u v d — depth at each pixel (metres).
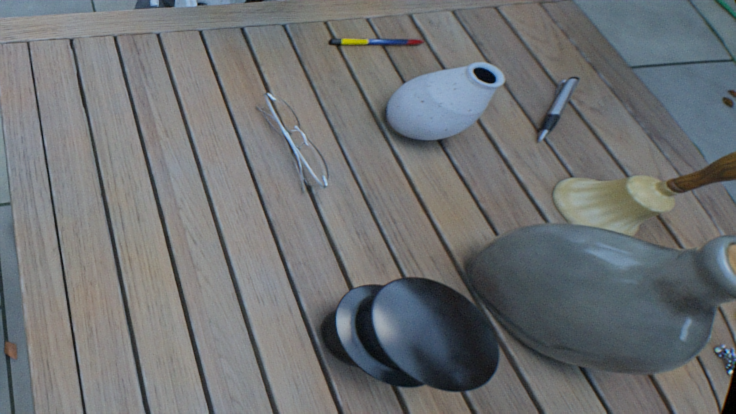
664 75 1.586
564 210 0.554
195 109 0.610
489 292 0.495
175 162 0.576
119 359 0.476
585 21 0.688
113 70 0.635
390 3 0.700
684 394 0.476
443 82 0.533
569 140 0.602
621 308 0.405
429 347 0.378
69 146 0.582
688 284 0.370
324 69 0.644
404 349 0.382
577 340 0.439
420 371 0.377
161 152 0.582
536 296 0.454
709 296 0.362
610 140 0.602
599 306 0.416
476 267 0.504
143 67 0.639
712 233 0.551
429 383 0.375
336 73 0.642
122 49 0.652
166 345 0.482
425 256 0.531
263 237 0.536
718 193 0.573
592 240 0.422
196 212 0.548
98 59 0.642
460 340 0.378
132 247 0.527
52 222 0.538
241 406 0.460
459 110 0.528
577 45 0.669
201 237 0.535
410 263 0.527
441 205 0.558
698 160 0.592
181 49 0.654
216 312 0.498
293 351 0.483
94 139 0.590
